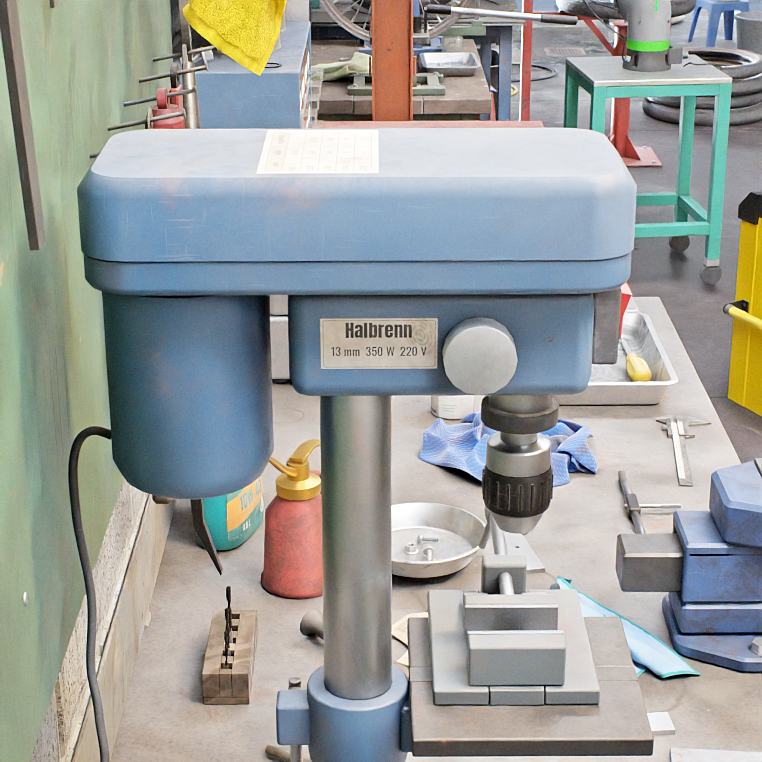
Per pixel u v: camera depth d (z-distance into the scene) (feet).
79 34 3.972
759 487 5.496
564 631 3.901
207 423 3.409
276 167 3.247
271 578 5.940
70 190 3.848
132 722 5.194
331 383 3.384
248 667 5.280
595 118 17.463
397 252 3.208
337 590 3.658
